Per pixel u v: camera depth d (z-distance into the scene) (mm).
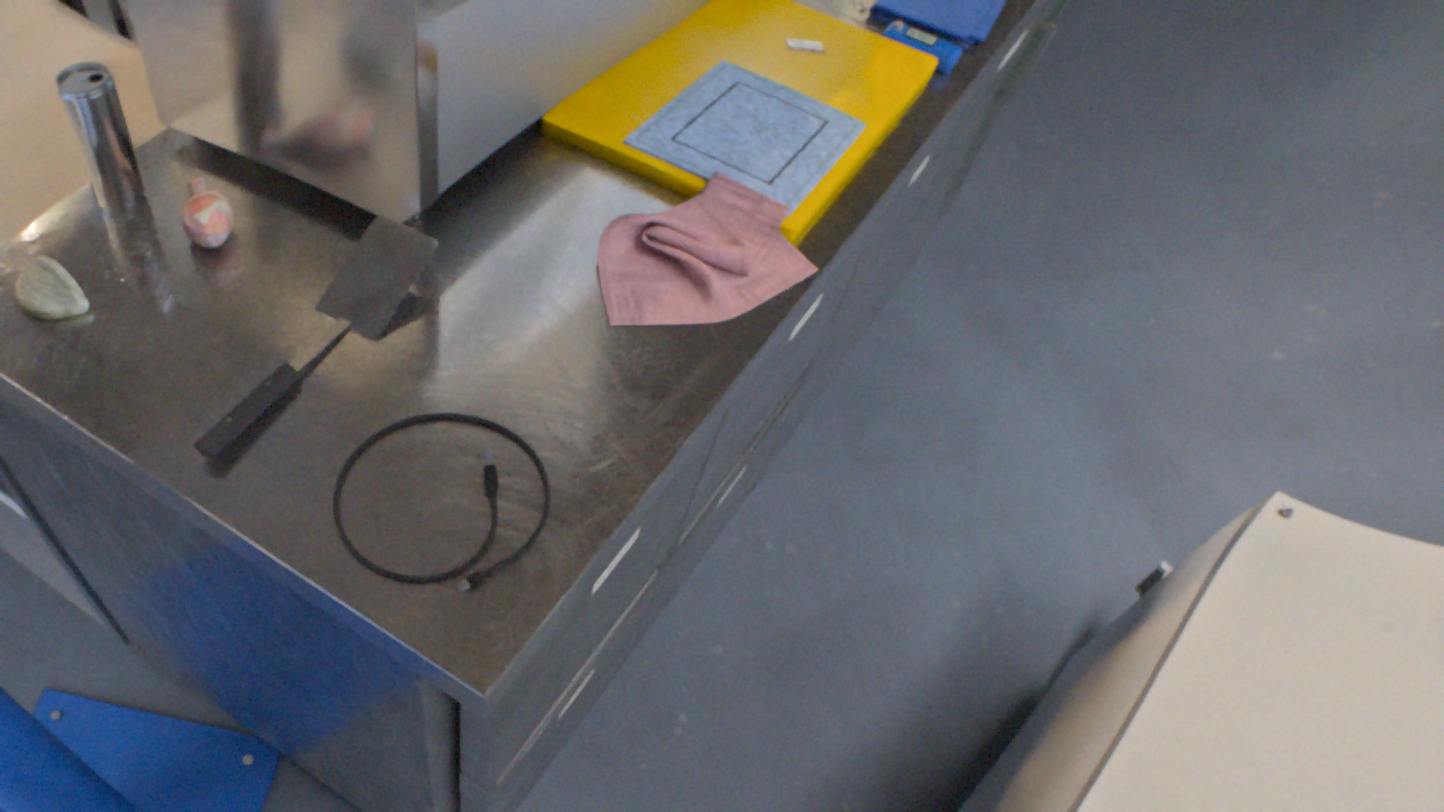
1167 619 1167
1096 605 1824
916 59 1096
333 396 822
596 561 767
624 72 1032
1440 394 2101
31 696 1655
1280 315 2237
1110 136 2561
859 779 1645
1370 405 2098
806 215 926
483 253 906
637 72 1034
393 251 858
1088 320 2208
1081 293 2254
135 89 1182
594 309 878
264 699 1246
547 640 874
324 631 833
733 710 1693
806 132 991
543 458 801
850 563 1839
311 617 823
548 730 1234
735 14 1120
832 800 1626
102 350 838
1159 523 1931
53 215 925
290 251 899
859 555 1848
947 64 1104
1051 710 1469
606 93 1008
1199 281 2298
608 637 1219
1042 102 2632
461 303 875
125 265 888
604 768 1636
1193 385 2131
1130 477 1982
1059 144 2546
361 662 838
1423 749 994
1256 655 1042
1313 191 2415
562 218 933
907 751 1671
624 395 834
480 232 919
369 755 1122
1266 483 2000
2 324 853
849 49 1097
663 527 1081
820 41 1102
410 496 779
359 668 857
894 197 1187
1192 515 1948
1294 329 2214
